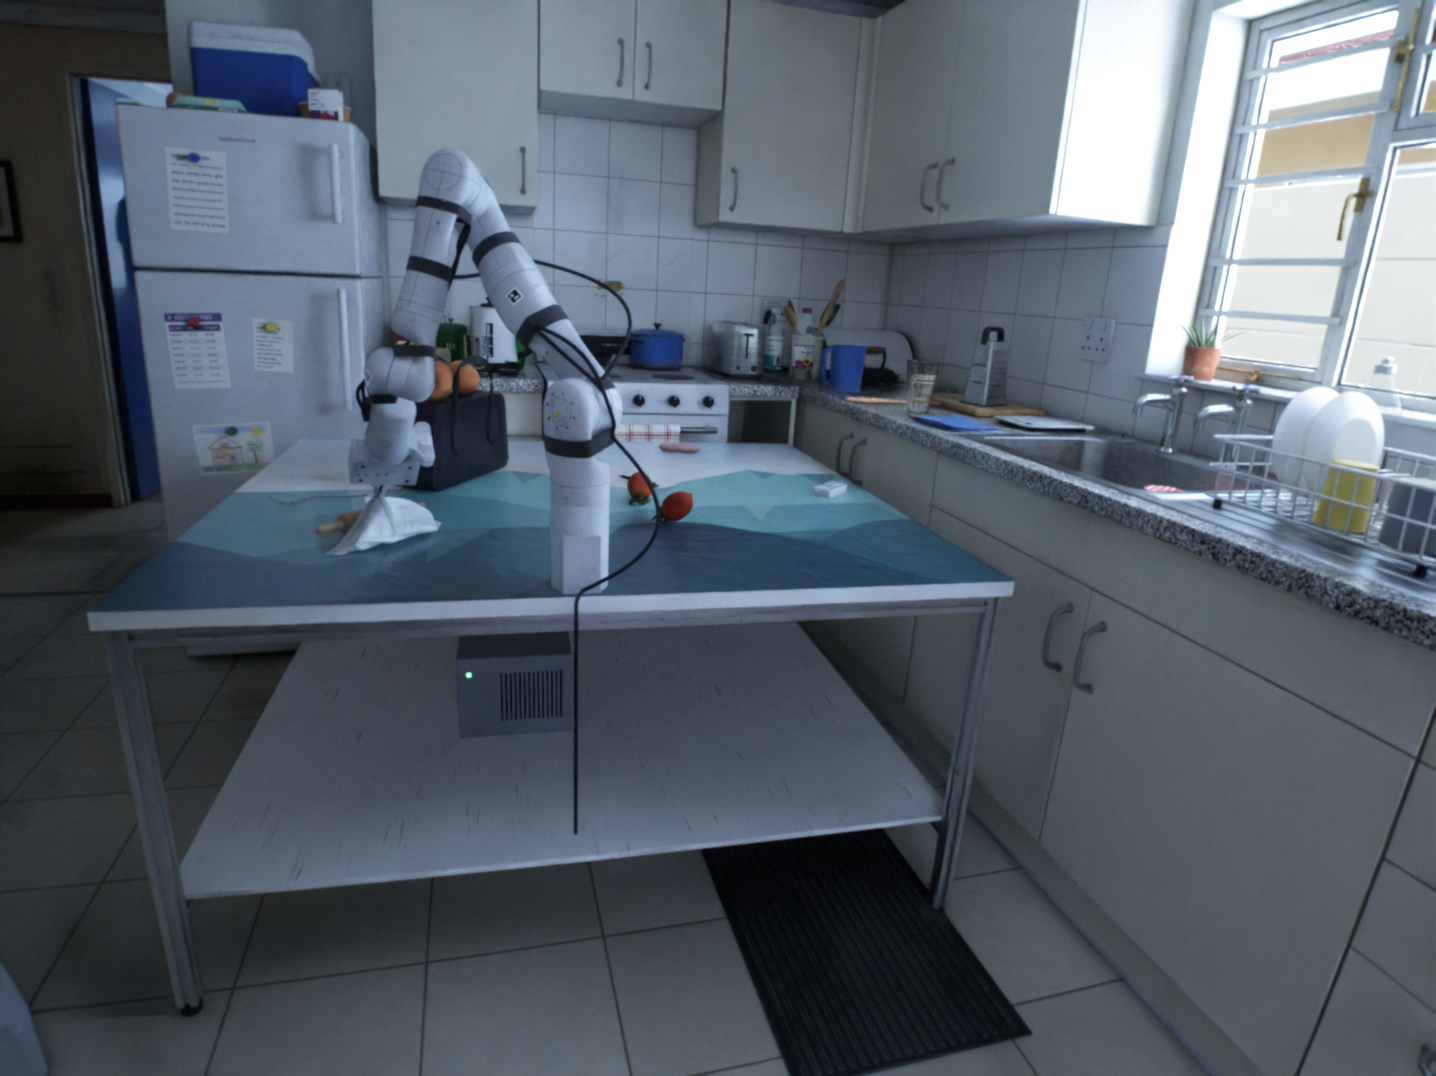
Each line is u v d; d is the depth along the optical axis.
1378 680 1.010
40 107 3.489
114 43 3.497
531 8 2.504
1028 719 1.706
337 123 2.177
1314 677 1.095
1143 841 1.401
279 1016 1.345
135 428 4.118
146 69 3.556
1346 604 1.023
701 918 1.633
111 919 1.514
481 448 1.947
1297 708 1.120
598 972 1.486
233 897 1.598
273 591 1.210
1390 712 0.996
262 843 1.429
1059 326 2.414
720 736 1.880
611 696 2.032
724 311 3.279
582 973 1.482
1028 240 2.538
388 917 1.580
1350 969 1.044
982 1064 1.340
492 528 1.577
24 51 3.412
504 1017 1.379
